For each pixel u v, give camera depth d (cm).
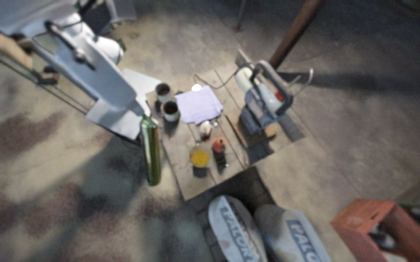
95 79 14.1
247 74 58.5
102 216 122.2
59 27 11.9
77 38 13.1
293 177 141.4
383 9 265.1
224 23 230.7
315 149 153.7
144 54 196.8
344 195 136.9
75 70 13.1
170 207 126.9
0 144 141.9
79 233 117.1
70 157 140.0
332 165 147.7
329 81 191.7
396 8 268.3
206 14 237.2
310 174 143.3
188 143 68.2
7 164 135.2
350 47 220.1
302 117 168.4
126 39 206.6
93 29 18.4
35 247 112.6
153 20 225.6
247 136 68.7
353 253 118.0
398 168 149.4
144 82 104.8
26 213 120.8
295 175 142.3
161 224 121.9
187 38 212.8
